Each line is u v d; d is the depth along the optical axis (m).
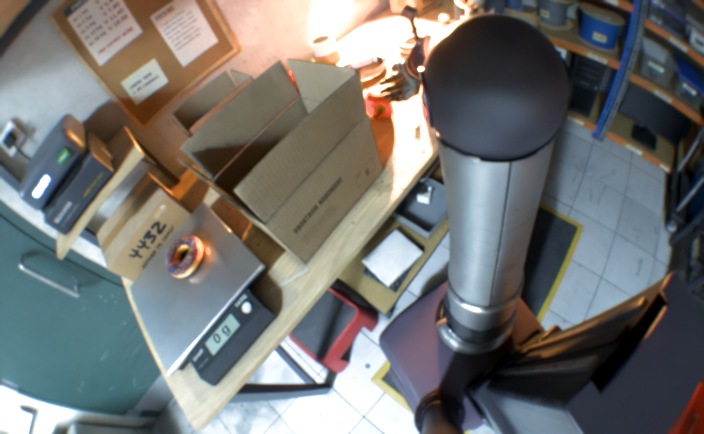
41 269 0.592
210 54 0.757
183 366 0.507
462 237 0.245
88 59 0.492
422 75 0.163
